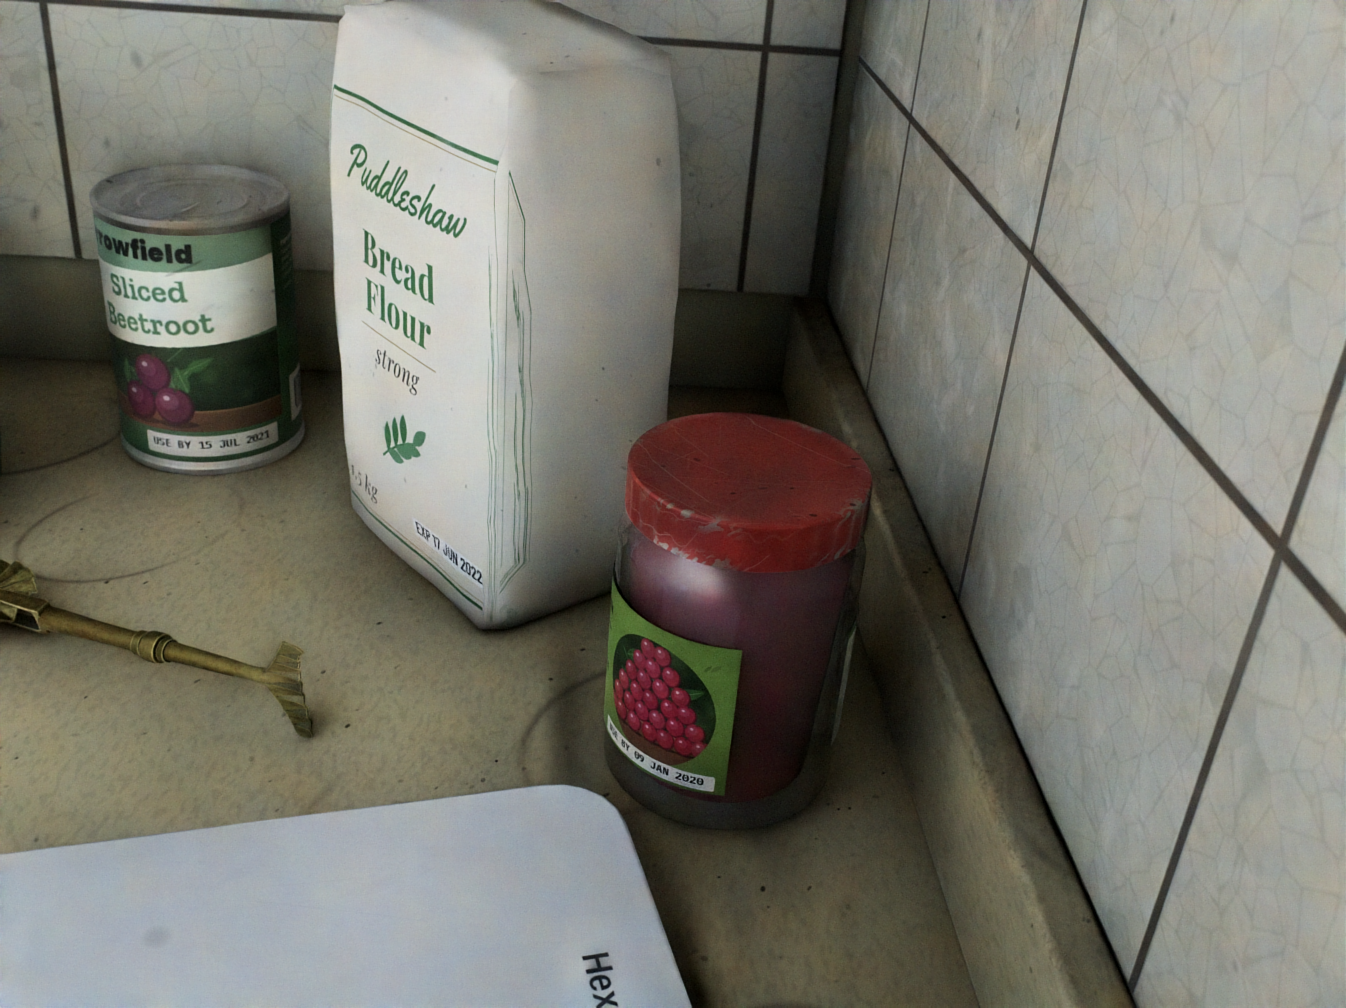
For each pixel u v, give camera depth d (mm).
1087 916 319
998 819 348
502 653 475
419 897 351
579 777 422
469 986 327
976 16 432
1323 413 232
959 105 447
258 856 359
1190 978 272
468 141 410
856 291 587
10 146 599
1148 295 302
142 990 319
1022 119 387
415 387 464
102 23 577
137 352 543
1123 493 311
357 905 347
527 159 403
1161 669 289
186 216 529
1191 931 272
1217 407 269
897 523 475
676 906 379
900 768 438
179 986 321
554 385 441
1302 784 235
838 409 554
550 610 492
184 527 530
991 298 408
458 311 432
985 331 413
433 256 435
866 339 566
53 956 326
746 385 687
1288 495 242
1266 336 251
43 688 439
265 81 593
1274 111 251
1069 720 338
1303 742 235
